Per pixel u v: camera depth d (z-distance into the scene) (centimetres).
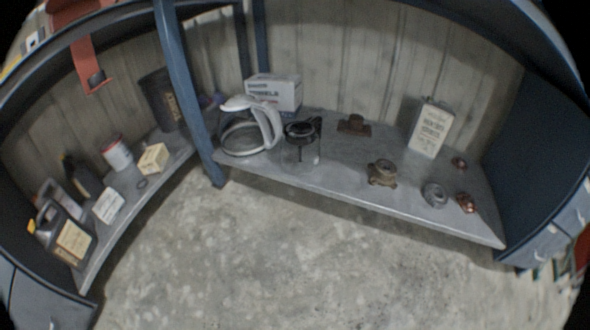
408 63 62.7
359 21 58.7
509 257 30.3
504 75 32.5
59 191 36.6
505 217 38.3
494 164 51.8
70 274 29.1
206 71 112.0
